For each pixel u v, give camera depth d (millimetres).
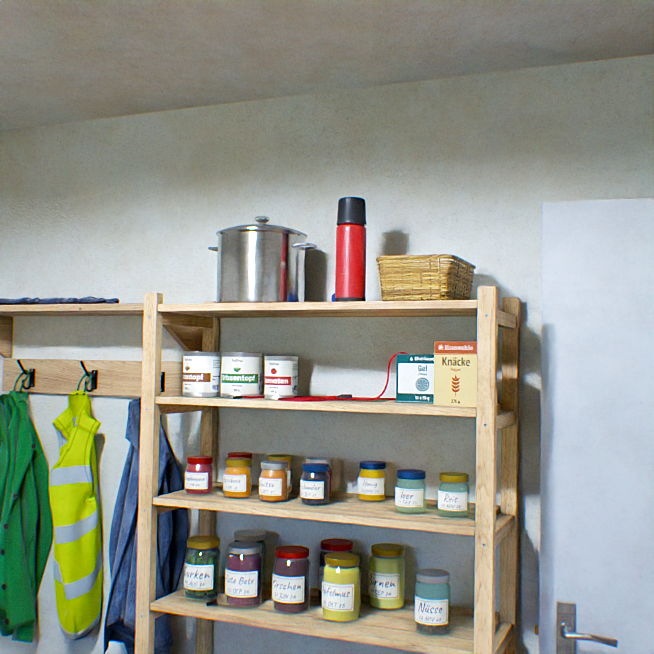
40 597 2659
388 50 2031
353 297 2003
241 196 2442
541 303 2097
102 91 2381
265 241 2093
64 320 2671
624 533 1862
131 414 2379
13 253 2765
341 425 2289
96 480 2533
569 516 1909
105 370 2574
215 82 2288
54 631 2632
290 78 2245
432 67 2142
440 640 1860
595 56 2044
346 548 2139
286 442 2351
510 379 2077
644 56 2028
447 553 2160
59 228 2695
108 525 2571
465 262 1981
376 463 2107
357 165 2306
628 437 1868
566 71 2099
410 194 2243
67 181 2691
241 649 2376
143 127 2587
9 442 2579
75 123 2690
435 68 2149
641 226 1877
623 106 2042
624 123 2039
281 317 2374
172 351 2509
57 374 2645
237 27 1906
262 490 2072
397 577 2082
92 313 2478
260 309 2025
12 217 2774
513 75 2150
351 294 2003
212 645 2413
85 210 2658
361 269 2016
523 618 2079
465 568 2141
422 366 2010
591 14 1799
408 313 2060
